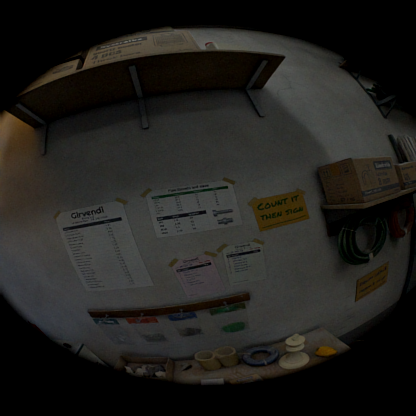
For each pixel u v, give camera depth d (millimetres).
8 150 640
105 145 708
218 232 745
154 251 716
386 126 907
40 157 669
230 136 765
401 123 950
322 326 791
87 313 662
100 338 656
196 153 747
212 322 726
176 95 748
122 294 691
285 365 492
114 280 690
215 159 754
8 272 614
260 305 753
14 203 644
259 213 764
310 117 818
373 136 874
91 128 702
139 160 722
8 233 632
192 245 732
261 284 756
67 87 470
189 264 727
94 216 694
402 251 879
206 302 710
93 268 682
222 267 741
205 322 723
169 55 450
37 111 537
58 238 671
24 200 654
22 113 492
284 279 768
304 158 799
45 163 673
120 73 498
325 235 797
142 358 630
